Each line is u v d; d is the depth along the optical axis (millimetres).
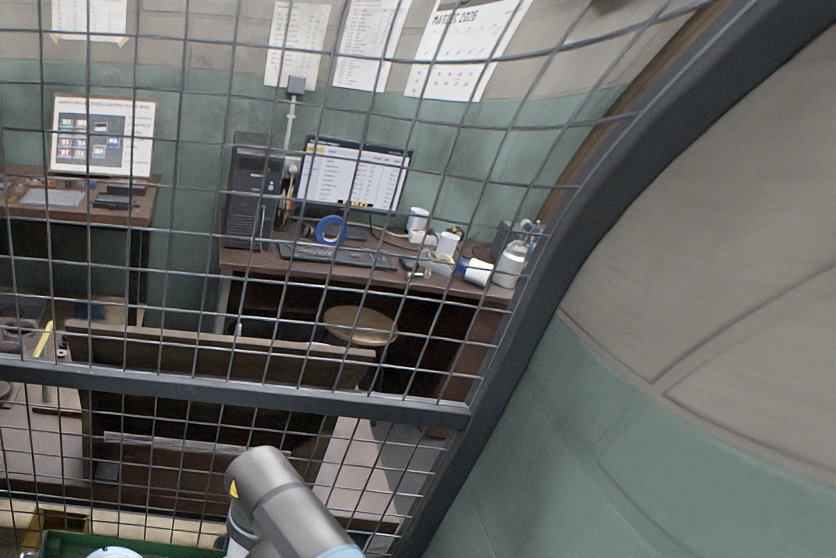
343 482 1039
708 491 465
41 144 2447
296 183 2289
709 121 532
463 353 2208
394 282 2037
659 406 505
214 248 2673
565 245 593
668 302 514
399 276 2072
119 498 970
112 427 1078
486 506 774
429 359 2507
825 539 425
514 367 701
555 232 599
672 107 524
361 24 2006
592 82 2094
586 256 599
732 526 453
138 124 2290
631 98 2080
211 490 1007
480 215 2404
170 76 2212
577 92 2108
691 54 528
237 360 825
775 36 509
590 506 562
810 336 444
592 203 566
